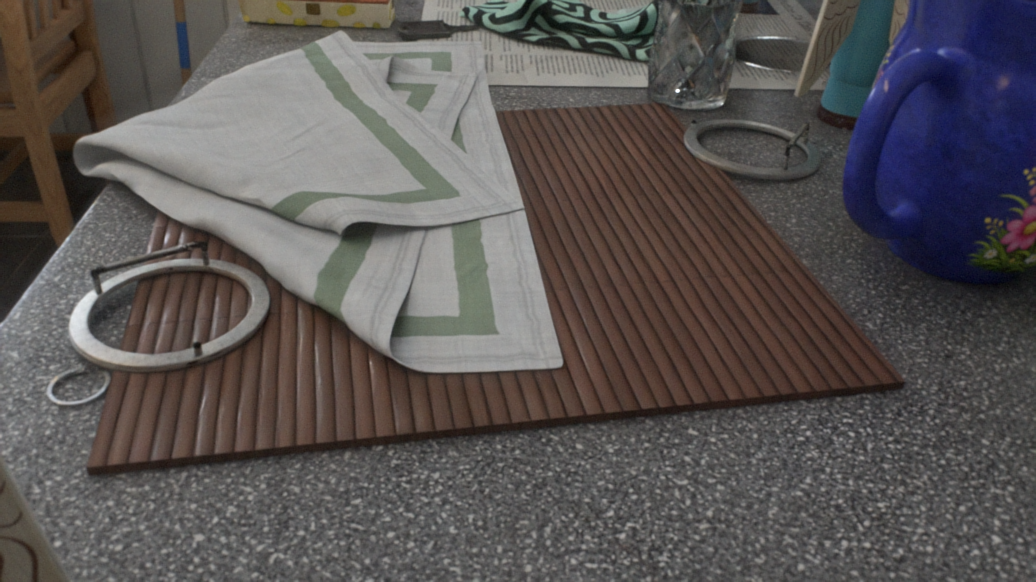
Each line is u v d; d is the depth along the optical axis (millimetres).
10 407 308
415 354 330
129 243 400
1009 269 373
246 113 500
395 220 399
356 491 279
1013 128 333
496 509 275
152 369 319
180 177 433
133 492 277
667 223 419
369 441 295
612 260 390
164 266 371
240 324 339
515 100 551
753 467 292
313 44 587
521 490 281
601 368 327
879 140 327
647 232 411
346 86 541
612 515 274
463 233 405
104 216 420
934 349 348
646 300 365
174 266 372
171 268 372
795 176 465
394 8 678
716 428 307
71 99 2014
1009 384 331
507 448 297
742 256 395
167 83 2460
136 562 255
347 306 337
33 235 2227
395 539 264
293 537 264
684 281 377
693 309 360
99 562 255
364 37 644
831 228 426
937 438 305
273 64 551
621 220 420
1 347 336
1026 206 346
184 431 295
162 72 2444
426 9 702
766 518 274
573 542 265
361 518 270
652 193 444
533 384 319
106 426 296
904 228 366
